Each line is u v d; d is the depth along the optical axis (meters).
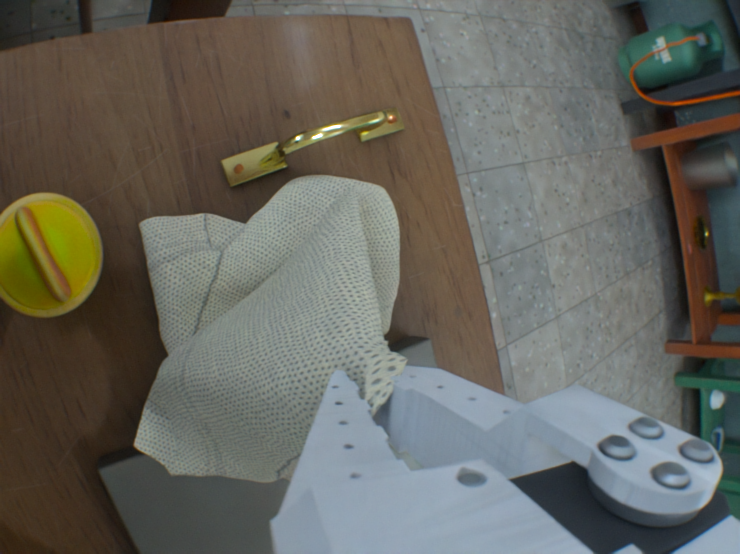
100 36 0.202
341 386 0.111
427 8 1.432
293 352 0.141
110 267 0.206
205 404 0.167
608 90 2.011
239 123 0.242
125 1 0.942
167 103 0.222
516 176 1.598
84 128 0.199
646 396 2.080
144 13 0.972
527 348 1.591
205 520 0.203
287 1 1.172
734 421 2.340
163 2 0.363
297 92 0.261
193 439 0.190
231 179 0.236
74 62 0.195
